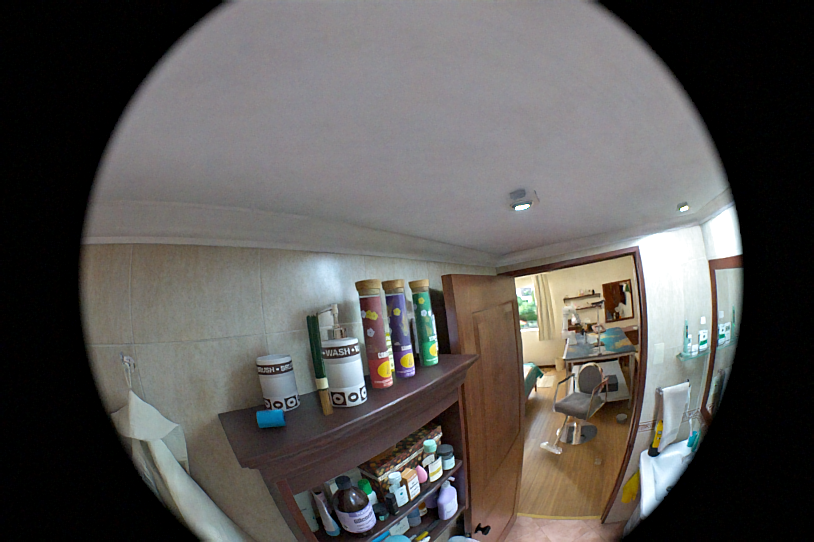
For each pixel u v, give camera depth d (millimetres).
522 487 1648
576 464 1664
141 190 195
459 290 809
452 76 190
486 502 798
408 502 471
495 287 1104
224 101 150
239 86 141
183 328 311
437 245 921
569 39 113
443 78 193
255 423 312
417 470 535
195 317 335
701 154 190
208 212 341
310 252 565
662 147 239
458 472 653
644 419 802
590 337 3503
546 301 5001
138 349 222
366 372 633
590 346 3023
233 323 397
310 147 278
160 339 266
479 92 214
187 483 176
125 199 183
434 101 229
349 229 611
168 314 289
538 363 5201
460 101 230
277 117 205
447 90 212
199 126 163
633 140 253
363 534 335
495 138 307
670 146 225
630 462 783
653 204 566
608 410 2387
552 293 5046
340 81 180
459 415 663
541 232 933
